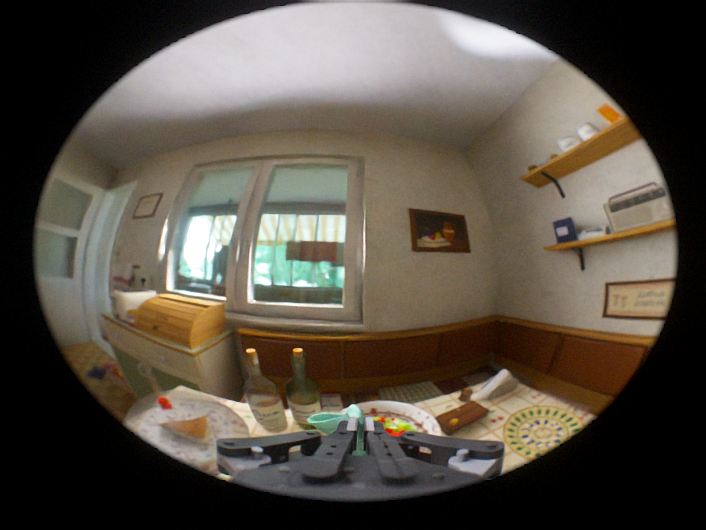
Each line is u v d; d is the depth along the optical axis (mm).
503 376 261
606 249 259
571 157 276
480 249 946
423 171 1019
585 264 361
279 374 591
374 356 670
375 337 685
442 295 852
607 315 194
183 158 833
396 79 511
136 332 305
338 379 622
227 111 648
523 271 727
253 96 574
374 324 779
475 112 667
